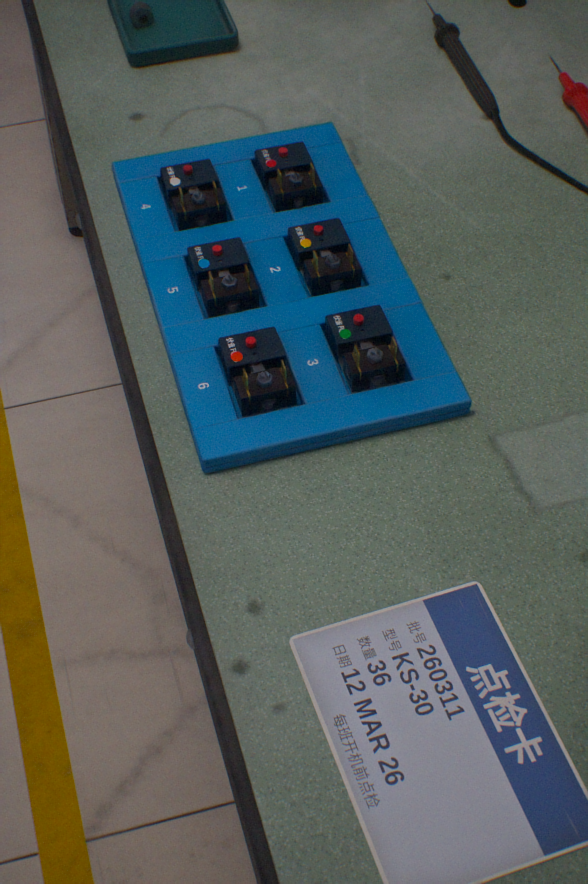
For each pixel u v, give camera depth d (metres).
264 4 0.824
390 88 0.764
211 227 0.668
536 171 0.712
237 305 0.634
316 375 0.601
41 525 1.523
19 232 1.860
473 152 0.724
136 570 1.481
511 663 0.512
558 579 0.539
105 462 1.583
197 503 0.567
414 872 0.458
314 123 0.742
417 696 0.504
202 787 1.309
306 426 0.580
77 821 1.285
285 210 0.683
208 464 0.571
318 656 0.515
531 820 0.470
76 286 1.786
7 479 1.567
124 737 1.345
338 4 0.823
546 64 0.779
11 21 2.218
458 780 0.481
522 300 0.647
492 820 0.470
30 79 2.105
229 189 0.688
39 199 1.907
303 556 0.548
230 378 0.606
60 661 1.405
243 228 0.667
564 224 0.684
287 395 0.590
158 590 1.463
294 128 0.739
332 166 0.700
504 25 0.807
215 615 0.529
